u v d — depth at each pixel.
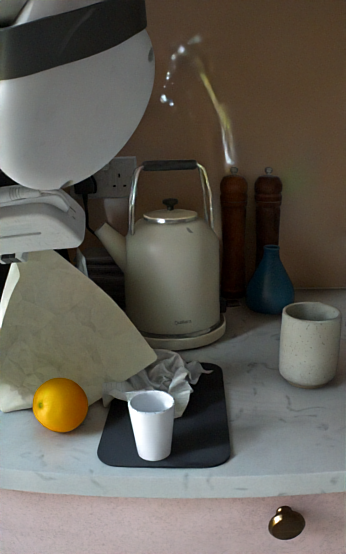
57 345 0.657
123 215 1.059
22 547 0.563
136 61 0.224
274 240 1.006
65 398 0.544
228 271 1.026
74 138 0.227
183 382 0.629
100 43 0.192
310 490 0.496
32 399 0.611
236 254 1.014
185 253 0.759
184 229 0.770
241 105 0.987
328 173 1.022
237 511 0.532
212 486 0.495
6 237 0.435
